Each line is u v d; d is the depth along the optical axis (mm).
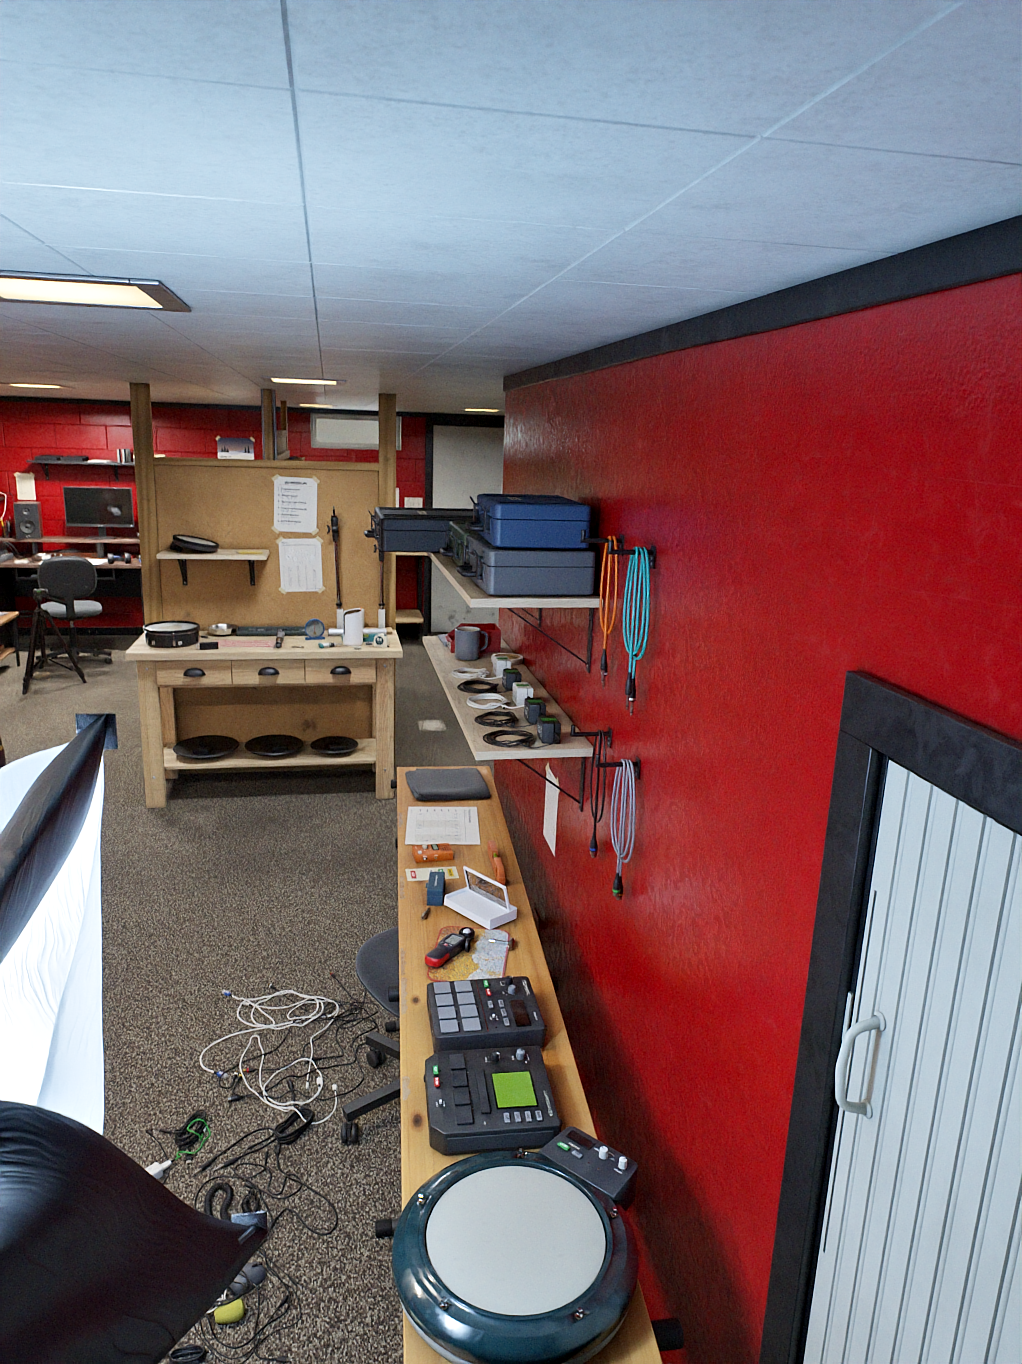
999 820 826
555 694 2528
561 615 2450
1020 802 800
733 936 1419
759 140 632
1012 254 812
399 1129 2537
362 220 909
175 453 8087
